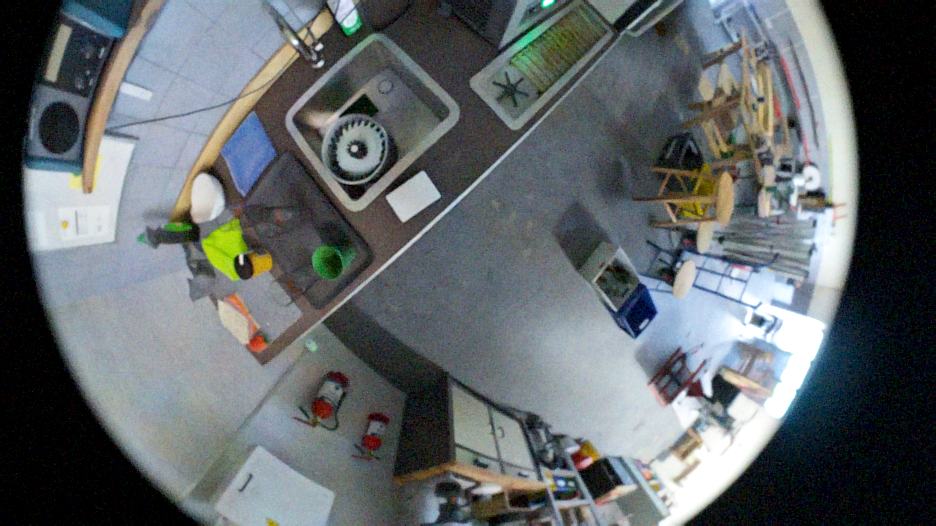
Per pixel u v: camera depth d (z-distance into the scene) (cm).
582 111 152.0
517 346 145.5
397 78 76.0
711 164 134.4
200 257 52.5
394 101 75.7
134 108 21.5
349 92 72.4
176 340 44.1
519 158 150.6
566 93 58.8
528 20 51.9
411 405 126.2
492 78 61.9
